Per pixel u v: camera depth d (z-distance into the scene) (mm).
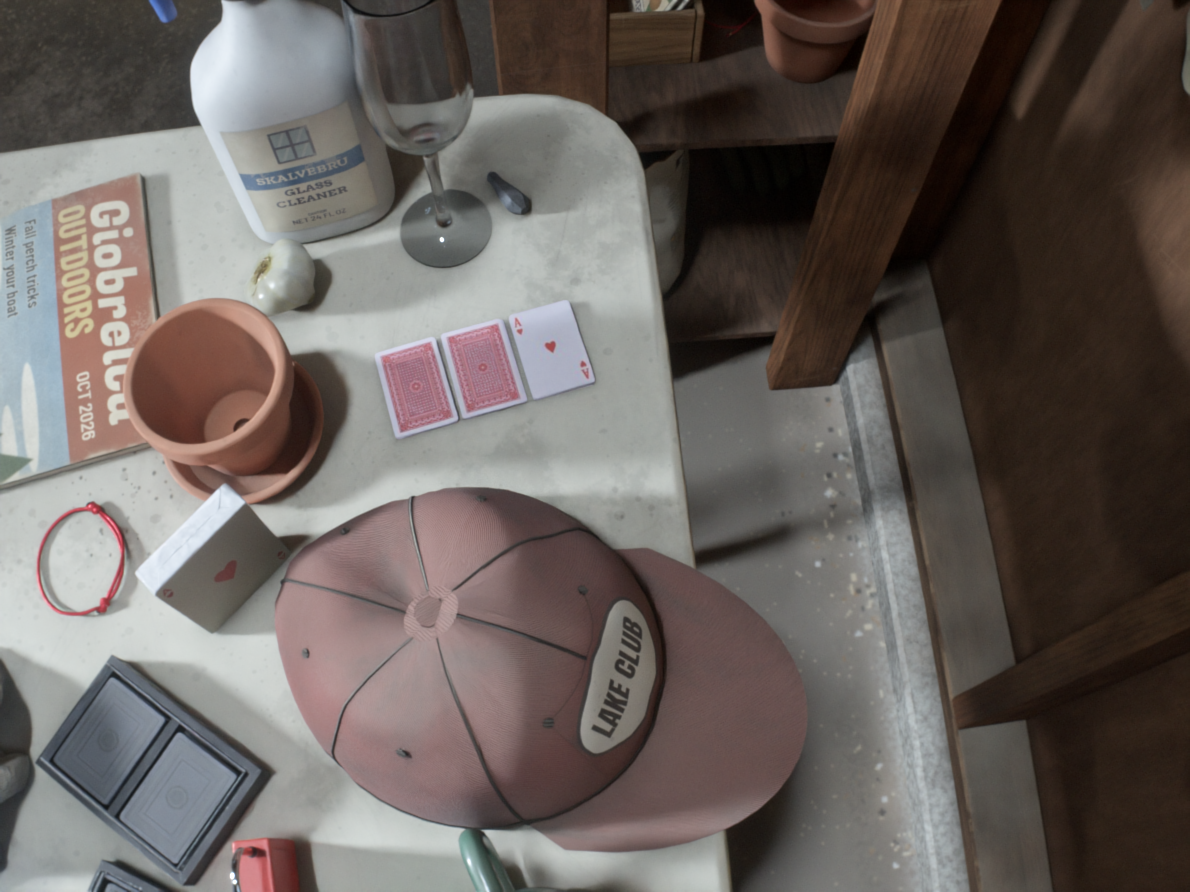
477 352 633
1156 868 866
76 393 619
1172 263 815
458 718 462
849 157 973
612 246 667
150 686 539
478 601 467
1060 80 974
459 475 606
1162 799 861
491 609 465
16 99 1667
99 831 523
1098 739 988
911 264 1409
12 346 633
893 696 1275
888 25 815
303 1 532
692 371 1453
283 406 543
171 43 1707
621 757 511
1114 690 955
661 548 589
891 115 916
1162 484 857
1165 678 859
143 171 695
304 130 570
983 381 1253
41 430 609
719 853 524
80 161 700
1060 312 1032
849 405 1396
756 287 1392
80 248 661
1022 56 1041
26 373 625
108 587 578
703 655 550
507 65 824
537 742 466
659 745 532
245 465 576
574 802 514
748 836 1209
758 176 1443
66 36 1722
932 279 1400
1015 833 1113
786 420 1424
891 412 1345
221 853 520
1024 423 1142
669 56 1023
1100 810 981
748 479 1391
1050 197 1028
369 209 657
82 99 1661
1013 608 1199
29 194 689
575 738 475
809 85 1025
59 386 621
